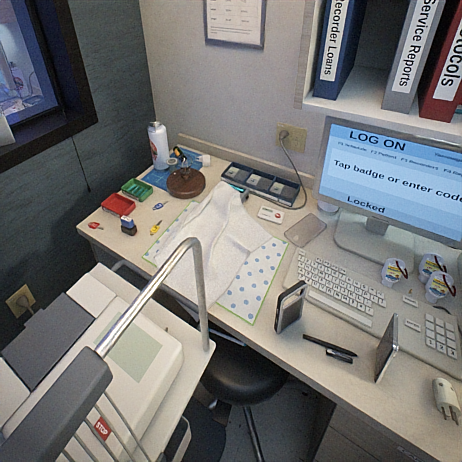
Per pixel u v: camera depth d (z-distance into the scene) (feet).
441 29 1.876
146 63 4.373
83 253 4.130
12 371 1.842
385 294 2.508
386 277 2.551
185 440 2.348
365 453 2.131
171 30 3.898
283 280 2.685
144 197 3.598
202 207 3.428
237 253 2.933
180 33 3.841
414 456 1.834
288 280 2.634
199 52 3.811
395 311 2.386
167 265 1.336
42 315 2.127
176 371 1.945
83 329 2.041
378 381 1.986
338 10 1.855
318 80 2.116
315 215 3.360
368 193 2.788
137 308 1.176
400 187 2.599
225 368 2.716
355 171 2.761
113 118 4.053
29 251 3.392
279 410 3.583
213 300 2.531
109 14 3.615
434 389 1.962
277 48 3.232
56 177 3.483
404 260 2.787
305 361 2.140
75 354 1.903
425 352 2.135
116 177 4.364
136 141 4.569
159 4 3.818
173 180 3.780
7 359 1.892
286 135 3.545
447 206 2.458
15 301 3.354
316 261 2.778
